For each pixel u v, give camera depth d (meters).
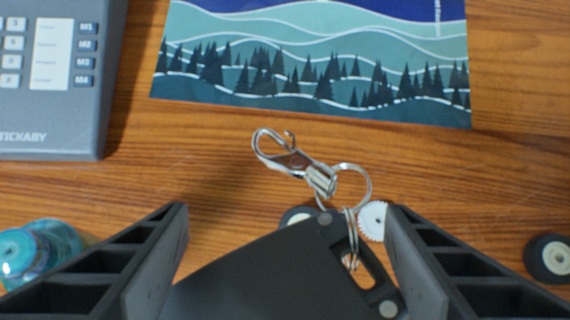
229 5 0.433
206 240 0.353
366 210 0.356
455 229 0.363
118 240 0.093
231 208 0.363
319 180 0.120
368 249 0.106
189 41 0.417
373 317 0.093
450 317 0.071
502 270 0.081
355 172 0.377
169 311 0.103
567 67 0.421
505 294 0.076
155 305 0.088
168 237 0.098
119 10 0.397
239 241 0.354
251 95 0.399
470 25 0.435
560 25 0.438
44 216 0.355
